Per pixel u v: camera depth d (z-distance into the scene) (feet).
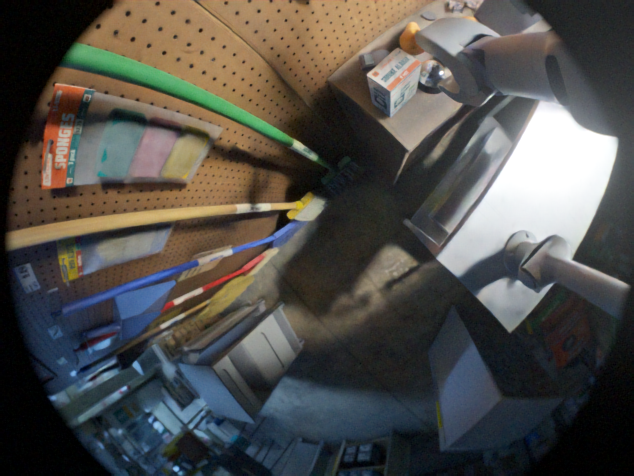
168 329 4.177
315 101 1.556
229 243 2.970
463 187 2.725
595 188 0.702
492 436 1.446
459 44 0.422
